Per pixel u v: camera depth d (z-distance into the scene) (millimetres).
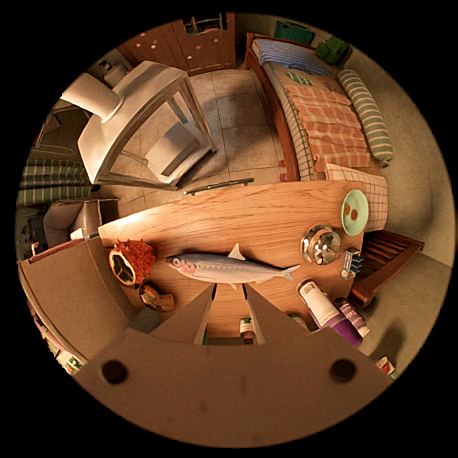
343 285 233
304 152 476
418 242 205
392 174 360
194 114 346
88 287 146
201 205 189
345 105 329
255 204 189
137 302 252
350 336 75
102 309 162
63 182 344
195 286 227
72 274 111
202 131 498
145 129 739
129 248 140
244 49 371
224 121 756
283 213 191
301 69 278
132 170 838
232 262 188
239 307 240
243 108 719
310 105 370
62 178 327
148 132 751
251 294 102
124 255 131
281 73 312
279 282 223
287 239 202
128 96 146
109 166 242
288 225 196
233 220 195
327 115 367
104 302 178
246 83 630
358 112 311
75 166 449
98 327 124
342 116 356
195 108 317
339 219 192
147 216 194
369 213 369
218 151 824
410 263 213
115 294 225
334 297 242
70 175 415
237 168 857
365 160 415
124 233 202
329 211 189
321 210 189
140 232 201
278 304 239
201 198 187
